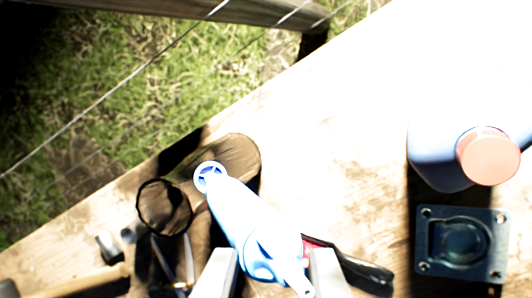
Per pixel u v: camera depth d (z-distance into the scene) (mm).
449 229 517
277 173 588
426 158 335
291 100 553
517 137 297
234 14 617
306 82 540
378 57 504
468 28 467
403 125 516
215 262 135
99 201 706
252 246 142
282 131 568
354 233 576
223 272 129
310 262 136
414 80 498
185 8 487
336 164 557
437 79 490
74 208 729
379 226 561
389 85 509
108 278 710
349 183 558
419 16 479
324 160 561
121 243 716
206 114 1551
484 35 464
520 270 520
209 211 642
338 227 581
